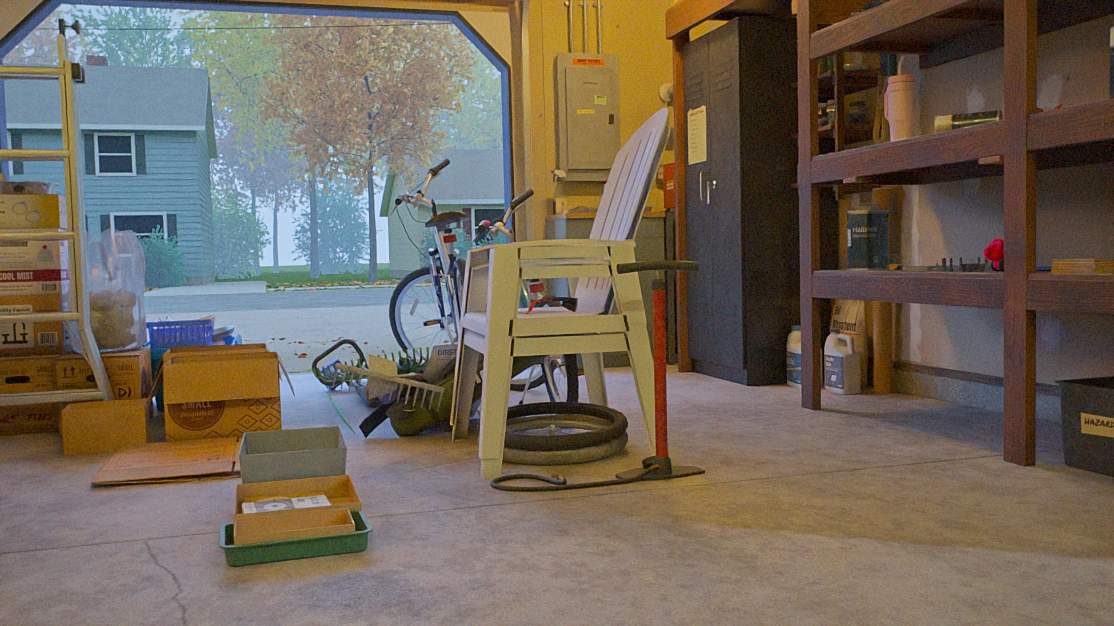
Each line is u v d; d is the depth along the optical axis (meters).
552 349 2.982
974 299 3.069
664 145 3.192
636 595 1.883
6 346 3.989
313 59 26.674
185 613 1.847
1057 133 2.723
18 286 4.004
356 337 8.479
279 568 2.105
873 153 3.544
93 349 3.739
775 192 4.763
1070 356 3.503
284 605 1.877
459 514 2.513
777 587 1.907
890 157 3.449
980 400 3.952
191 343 4.376
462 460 3.186
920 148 3.290
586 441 3.067
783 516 2.416
